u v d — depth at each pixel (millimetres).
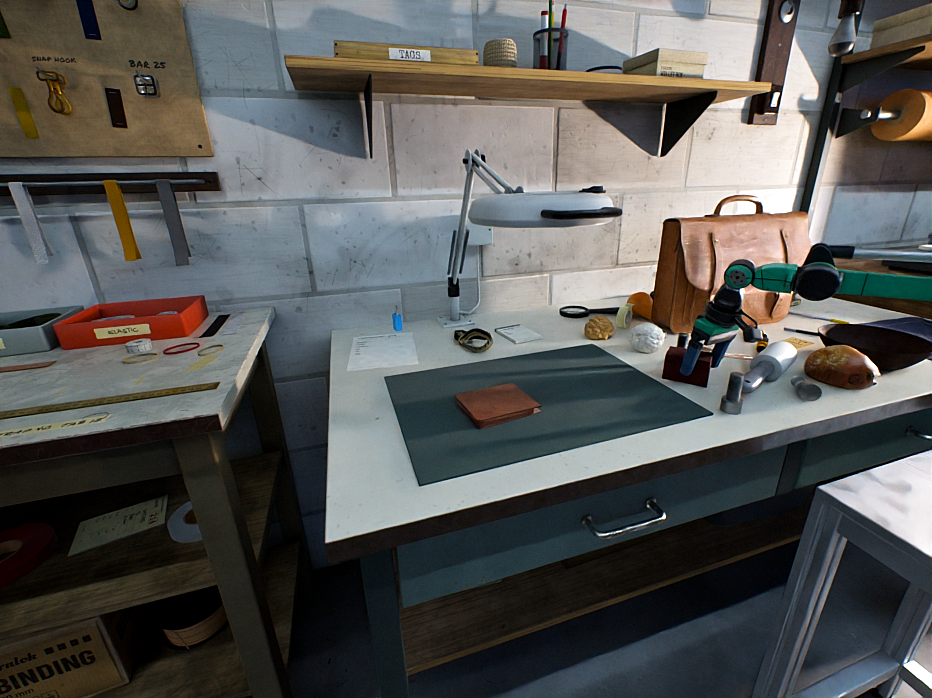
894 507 606
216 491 633
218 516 647
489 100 1063
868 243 1656
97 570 761
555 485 528
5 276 883
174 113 869
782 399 717
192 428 551
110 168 878
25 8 758
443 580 558
